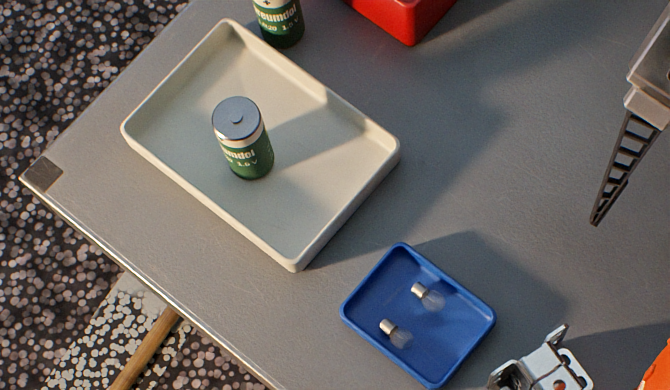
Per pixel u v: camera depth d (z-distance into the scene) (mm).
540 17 704
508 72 693
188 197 679
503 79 692
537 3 707
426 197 671
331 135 683
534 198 668
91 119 698
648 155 672
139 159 688
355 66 700
